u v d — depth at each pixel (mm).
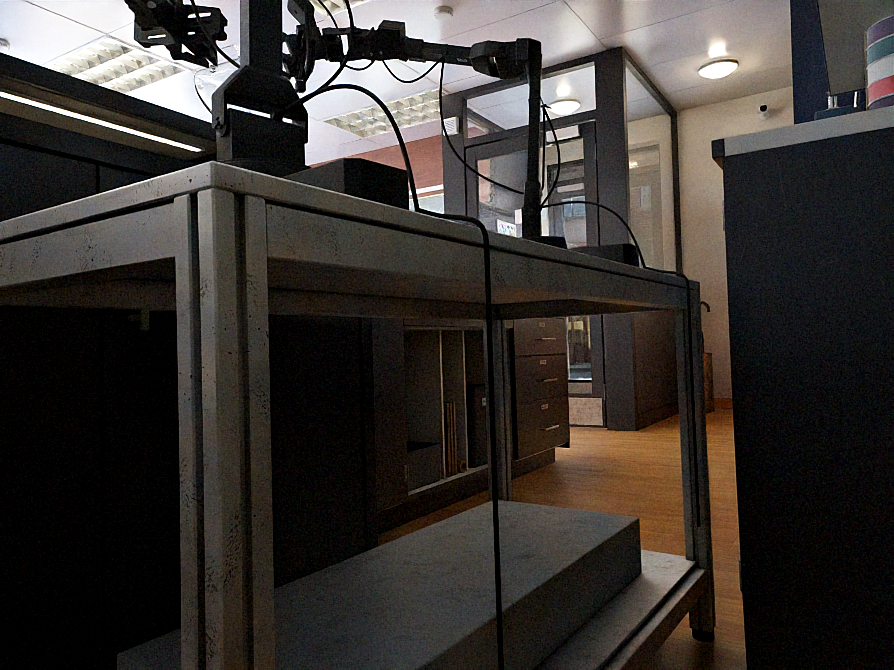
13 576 774
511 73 1288
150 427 924
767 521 1050
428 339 2381
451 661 718
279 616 816
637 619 1018
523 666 846
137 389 910
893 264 966
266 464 416
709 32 4201
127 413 896
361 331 1316
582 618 998
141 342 917
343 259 484
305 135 753
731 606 1436
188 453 405
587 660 892
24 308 794
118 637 876
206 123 1443
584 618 1004
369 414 1325
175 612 947
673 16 3978
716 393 5413
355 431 1290
